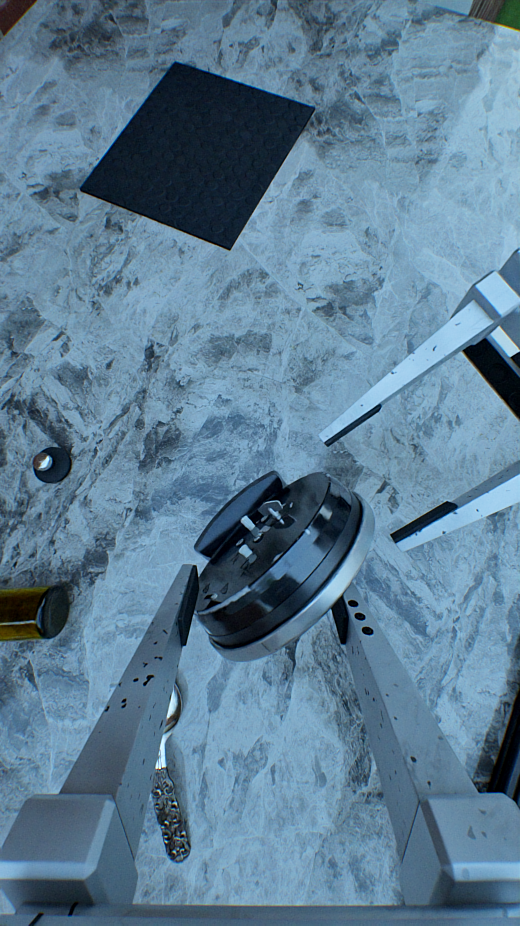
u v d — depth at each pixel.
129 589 0.358
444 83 0.497
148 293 0.432
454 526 0.147
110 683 0.340
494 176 0.460
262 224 0.450
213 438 0.390
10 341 0.421
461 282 0.426
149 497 0.378
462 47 0.512
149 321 0.423
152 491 0.379
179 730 0.330
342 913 0.057
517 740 0.308
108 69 0.516
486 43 0.513
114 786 0.071
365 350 0.409
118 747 0.079
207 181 0.462
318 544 0.130
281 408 0.396
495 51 0.509
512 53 0.508
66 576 0.362
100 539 0.369
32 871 0.057
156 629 0.114
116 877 0.066
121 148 0.477
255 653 0.131
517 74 0.498
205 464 0.384
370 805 0.314
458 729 0.325
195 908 0.059
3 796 0.321
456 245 0.438
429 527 0.151
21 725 0.333
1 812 0.318
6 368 0.414
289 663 0.340
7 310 0.431
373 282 0.428
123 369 0.410
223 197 0.455
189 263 0.440
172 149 0.475
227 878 0.304
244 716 0.331
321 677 0.337
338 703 0.332
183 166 0.468
